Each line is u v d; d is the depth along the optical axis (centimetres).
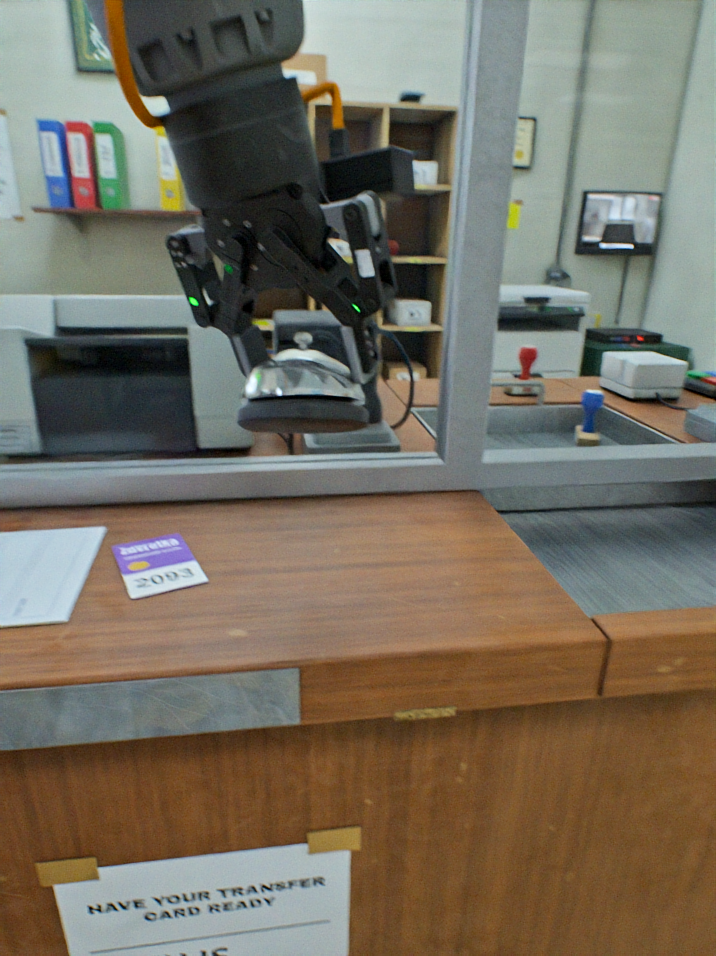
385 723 43.4
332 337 65.7
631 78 294.7
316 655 37.4
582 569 57.9
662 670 41.1
